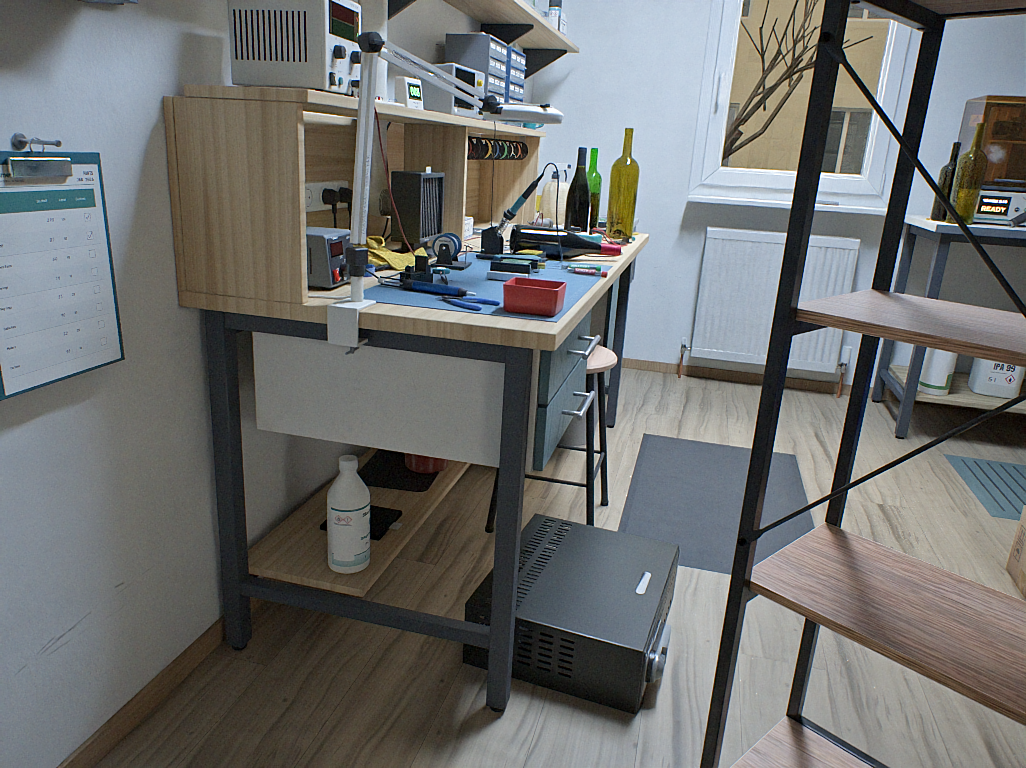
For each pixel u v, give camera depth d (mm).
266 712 1438
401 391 1380
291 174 1240
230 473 1475
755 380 3773
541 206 2824
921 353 3004
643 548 1825
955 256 3403
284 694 1487
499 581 1385
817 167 849
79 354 1118
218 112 1243
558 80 3634
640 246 2541
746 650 1705
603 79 3580
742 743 1431
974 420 759
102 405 1220
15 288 1002
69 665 1222
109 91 1151
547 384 1305
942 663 868
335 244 1433
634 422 3131
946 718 1528
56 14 1044
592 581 1671
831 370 3561
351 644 1647
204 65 1353
